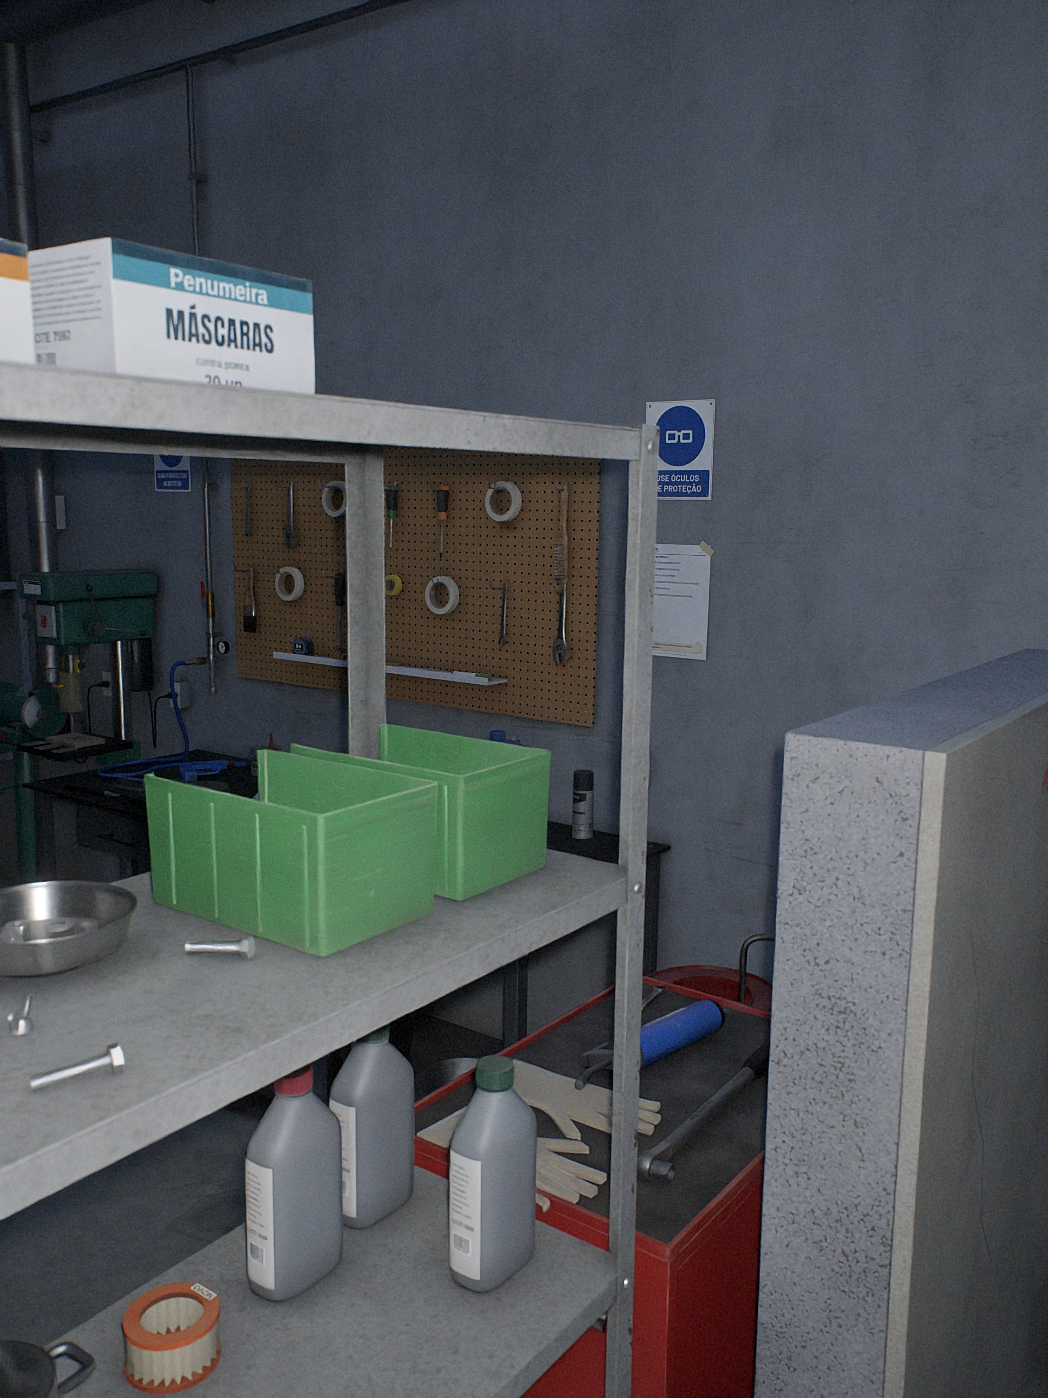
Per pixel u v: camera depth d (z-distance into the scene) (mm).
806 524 2920
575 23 3118
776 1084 1262
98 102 4281
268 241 3877
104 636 4287
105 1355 1181
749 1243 1590
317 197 3726
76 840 4996
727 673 3100
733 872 3166
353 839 1008
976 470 2670
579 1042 1942
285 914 1019
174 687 4403
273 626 4075
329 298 3753
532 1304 1257
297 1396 1129
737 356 2969
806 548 2928
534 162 3245
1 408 636
